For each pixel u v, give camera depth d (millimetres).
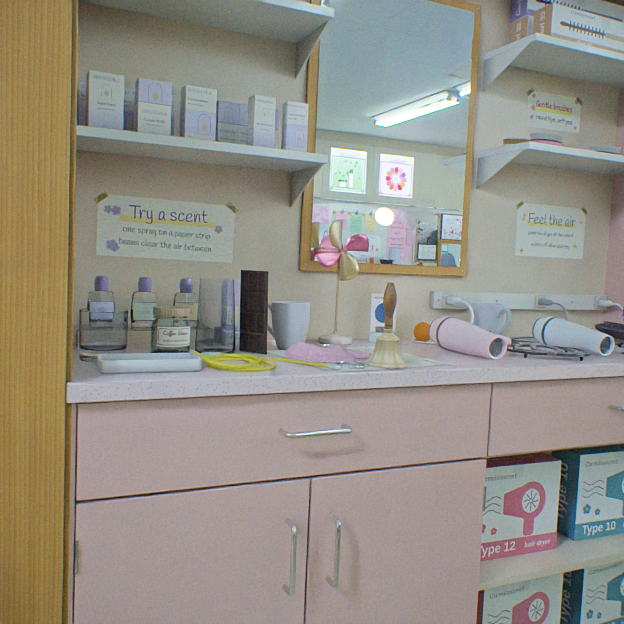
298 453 1136
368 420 1190
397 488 1229
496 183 1803
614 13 1826
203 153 1316
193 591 1077
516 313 1871
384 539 1226
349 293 1641
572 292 1954
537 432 1364
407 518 1244
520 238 1854
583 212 1945
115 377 1017
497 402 1312
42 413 945
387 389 1201
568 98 1885
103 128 1185
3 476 931
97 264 1384
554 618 1606
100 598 1014
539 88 1838
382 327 1618
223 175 1481
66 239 939
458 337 1446
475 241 1790
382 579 1232
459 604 1315
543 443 1374
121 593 1027
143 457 1024
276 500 1126
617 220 1969
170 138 1236
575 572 1662
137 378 1016
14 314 919
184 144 1248
